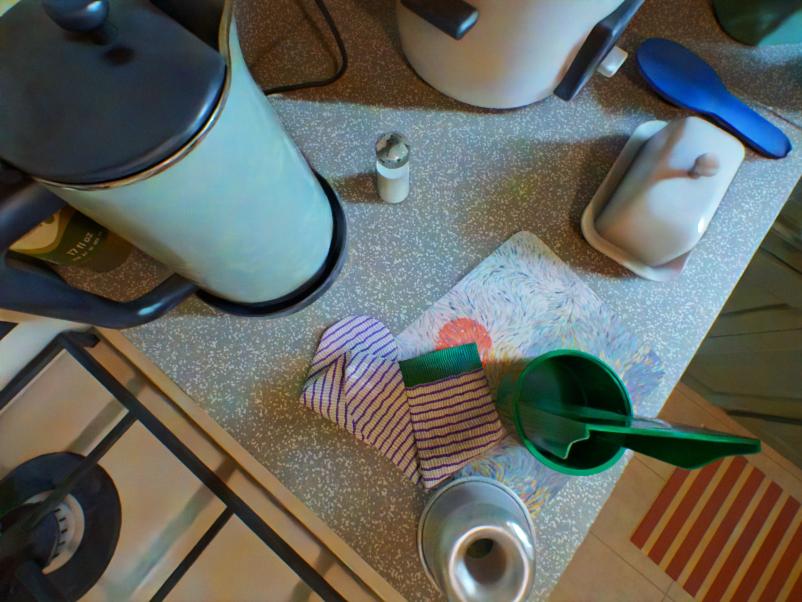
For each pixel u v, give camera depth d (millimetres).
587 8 284
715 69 425
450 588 262
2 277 170
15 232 161
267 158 201
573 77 356
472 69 341
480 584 269
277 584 331
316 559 336
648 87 418
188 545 337
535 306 351
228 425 324
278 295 313
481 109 407
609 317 350
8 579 307
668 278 347
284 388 333
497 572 277
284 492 340
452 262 364
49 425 359
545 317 349
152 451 355
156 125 144
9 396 331
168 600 326
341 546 331
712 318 355
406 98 409
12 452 353
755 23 408
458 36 286
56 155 141
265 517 343
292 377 335
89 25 136
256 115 186
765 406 935
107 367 373
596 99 413
